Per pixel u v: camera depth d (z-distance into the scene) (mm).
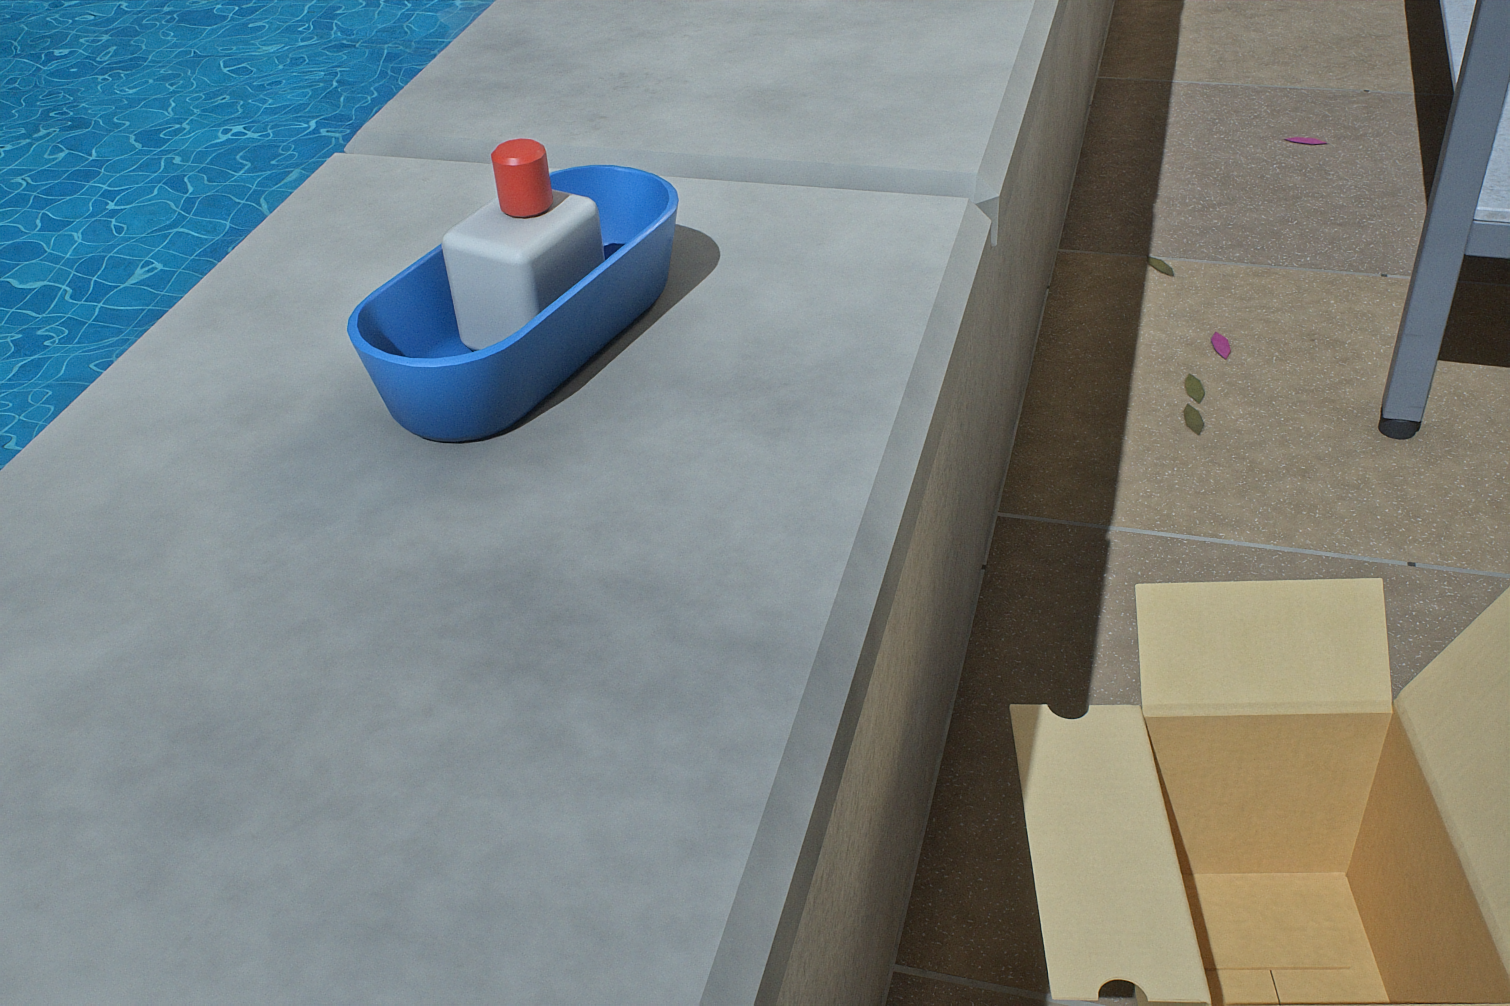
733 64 883
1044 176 1391
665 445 594
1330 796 943
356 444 607
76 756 482
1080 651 1169
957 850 1029
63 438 622
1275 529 1267
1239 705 902
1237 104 1905
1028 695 1137
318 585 540
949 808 1057
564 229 613
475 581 537
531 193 608
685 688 489
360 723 486
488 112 850
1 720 497
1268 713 902
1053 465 1353
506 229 609
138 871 444
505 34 940
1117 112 1908
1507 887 767
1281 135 1831
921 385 624
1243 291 1561
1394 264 1585
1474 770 815
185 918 430
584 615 520
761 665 496
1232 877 989
